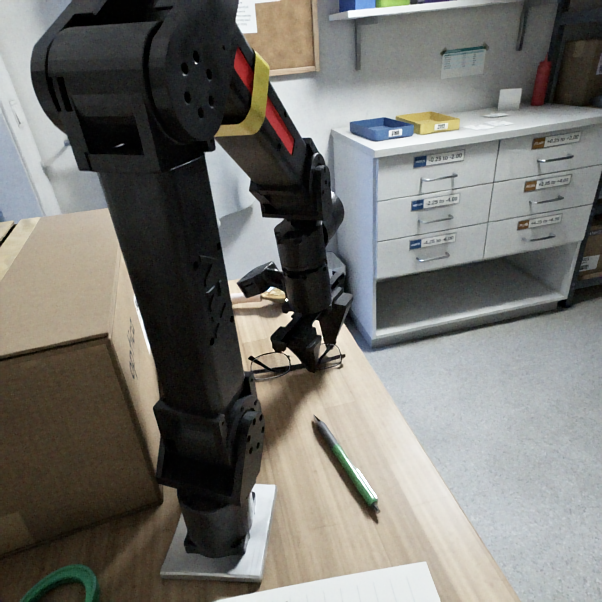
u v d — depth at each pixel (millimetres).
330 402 567
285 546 413
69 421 385
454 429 1665
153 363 603
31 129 1768
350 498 449
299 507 445
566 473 1484
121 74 229
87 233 567
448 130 1780
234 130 355
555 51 2118
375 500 436
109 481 426
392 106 2072
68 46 240
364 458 490
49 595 397
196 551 403
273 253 2254
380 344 2123
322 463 488
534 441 1599
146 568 407
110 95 235
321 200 481
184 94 243
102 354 367
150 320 318
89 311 394
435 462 1546
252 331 720
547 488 1442
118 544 429
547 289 2287
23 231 588
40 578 410
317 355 579
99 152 261
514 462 1529
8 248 538
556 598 1183
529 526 1341
